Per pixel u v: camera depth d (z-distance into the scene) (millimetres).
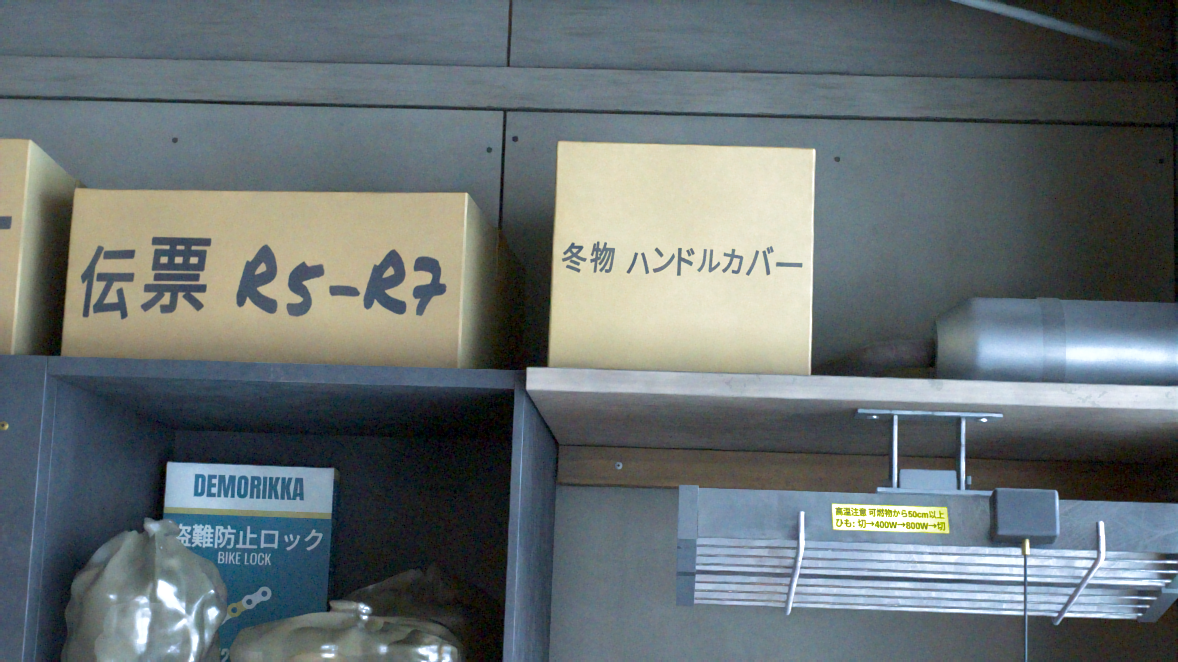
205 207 1727
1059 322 1756
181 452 2063
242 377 1640
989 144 2089
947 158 2089
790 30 2125
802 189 1665
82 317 1722
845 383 1593
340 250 1706
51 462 1668
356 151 2117
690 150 1670
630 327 1649
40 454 1639
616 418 1777
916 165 2089
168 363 1644
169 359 1646
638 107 2107
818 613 2019
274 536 1978
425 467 2050
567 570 2037
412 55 2137
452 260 1693
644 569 2034
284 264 1709
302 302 1702
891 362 1796
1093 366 1747
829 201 2087
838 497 1559
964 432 1639
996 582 1619
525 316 2081
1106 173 2079
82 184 1901
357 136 2119
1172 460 1928
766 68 2119
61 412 1691
